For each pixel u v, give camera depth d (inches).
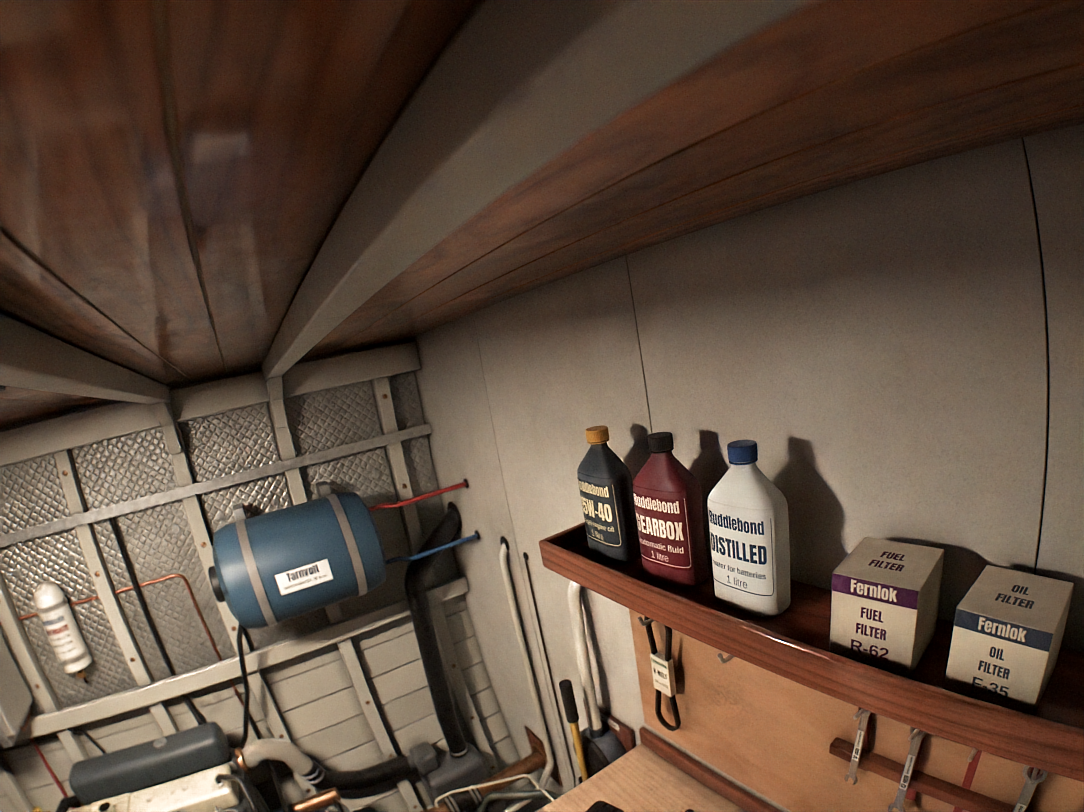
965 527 20.57
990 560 19.68
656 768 42.78
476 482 64.92
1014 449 18.23
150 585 53.44
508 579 61.95
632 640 44.96
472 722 76.85
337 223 14.83
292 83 7.39
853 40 8.69
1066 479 16.45
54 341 16.87
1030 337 16.89
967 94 11.42
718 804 37.12
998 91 10.92
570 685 47.52
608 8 4.67
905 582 18.78
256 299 23.40
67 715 43.30
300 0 5.43
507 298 48.44
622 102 6.92
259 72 6.75
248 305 24.22
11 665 39.21
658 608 28.75
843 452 25.45
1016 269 16.76
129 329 20.97
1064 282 15.26
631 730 48.11
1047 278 15.80
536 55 5.75
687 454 34.86
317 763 59.87
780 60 9.61
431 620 70.66
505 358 51.95
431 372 69.21
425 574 70.17
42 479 45.57
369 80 8.05
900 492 23.15
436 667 70.25
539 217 20.88
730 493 26.60
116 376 27.87
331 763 65.49
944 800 20.76
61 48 4.19
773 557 25.30
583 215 21.91
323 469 67.06
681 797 38.75
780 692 31.09
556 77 5.88
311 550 53.02
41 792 40.60
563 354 43.85
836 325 24.32
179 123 7.25
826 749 28.46
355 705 69.04
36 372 14.46
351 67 7.48
